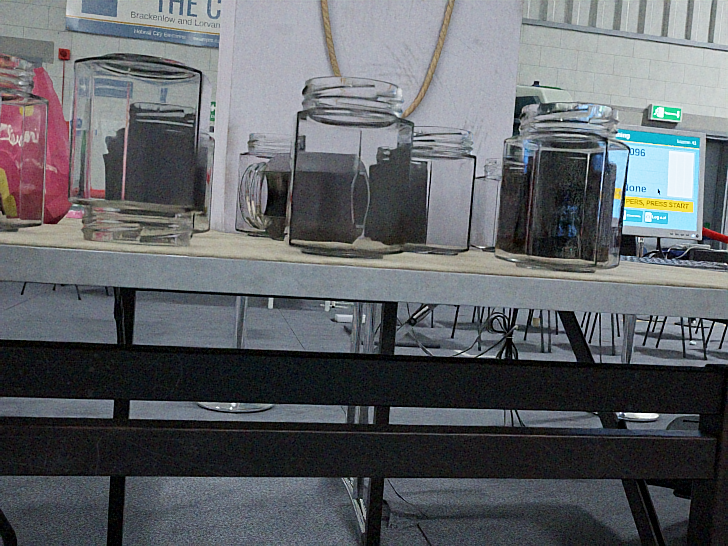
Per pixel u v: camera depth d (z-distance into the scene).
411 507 2.114
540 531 2.019
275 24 0.824
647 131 2.145
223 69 0.919
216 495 2.106
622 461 0.529
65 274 0.361
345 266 0.387
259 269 0.379
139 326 5.022
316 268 0.384
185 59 7.685
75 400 3.012
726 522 0.543
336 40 0.843
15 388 0.447
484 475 0.510
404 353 4.722
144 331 4.832
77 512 1.921
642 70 8.660
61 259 0.360
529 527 2.041
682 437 0.538
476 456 0.507
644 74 8.669
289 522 1.956
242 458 0.477
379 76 0.858
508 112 0.905
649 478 0.535
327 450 0.487
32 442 0.452
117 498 1.540
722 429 0.538
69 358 0.452
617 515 2.180
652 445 0.532
